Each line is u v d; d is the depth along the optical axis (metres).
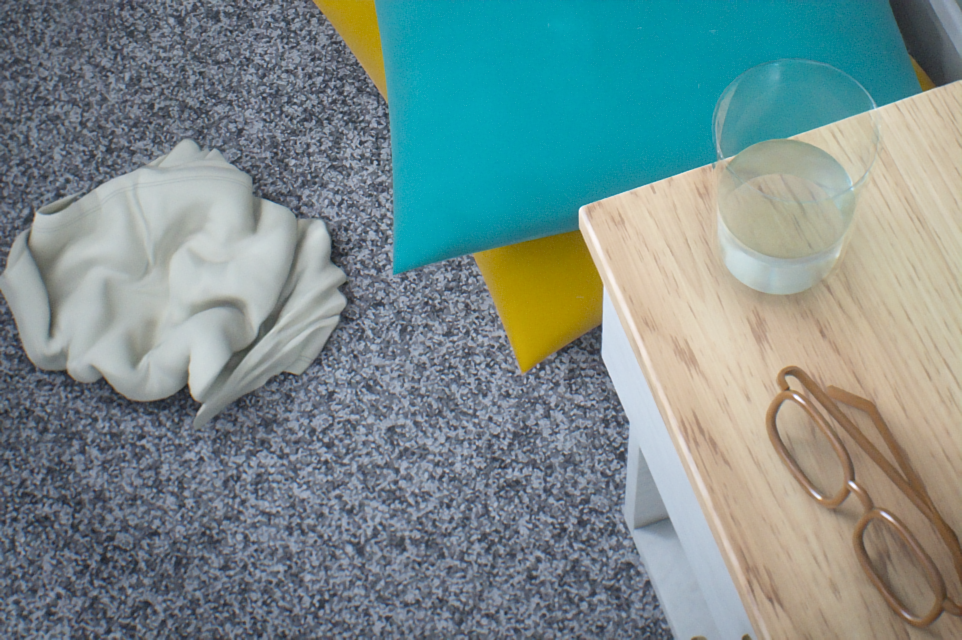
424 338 1.615
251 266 1.586
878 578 0.930
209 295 1.574
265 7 1.781
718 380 0.990
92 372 1.548
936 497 0.957
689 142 1.472
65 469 1.554
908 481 0.939
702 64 1.484
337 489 1.548
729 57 1.488
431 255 1.465
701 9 1.499
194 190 1.601
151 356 1.551
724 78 1.482
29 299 1.562
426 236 1.463
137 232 1.608
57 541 1.523
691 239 1.030
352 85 1.738
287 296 1.616
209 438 1.569
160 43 1.761
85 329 1.559
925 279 1.018
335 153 1.703
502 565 1.515
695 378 0.990
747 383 0.989
